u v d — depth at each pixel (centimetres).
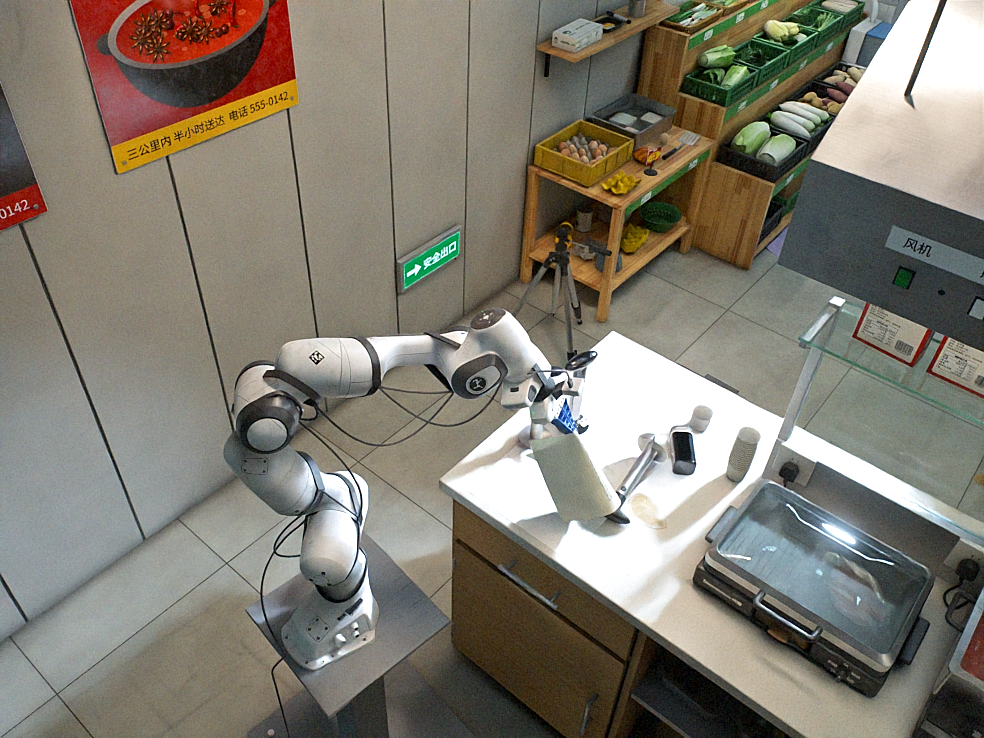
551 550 185.1
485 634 227.8
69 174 205.1
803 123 414.8
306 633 182.1
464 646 241.0
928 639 171.9
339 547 162.5
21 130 191.5
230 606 267.7
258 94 237.3
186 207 236.4
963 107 98.6
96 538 267.2
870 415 343.3
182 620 263.4
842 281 108.5
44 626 260.2
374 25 260.3
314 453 317.4
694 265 419.4
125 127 210.3
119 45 199.6
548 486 185.4
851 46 475.9
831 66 475.4
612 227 350.0
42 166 199.0
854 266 106.3
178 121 221.2
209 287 256.4
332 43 250.6
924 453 328.3
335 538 163.1
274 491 157.1
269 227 264.4
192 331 259.1
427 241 333.8
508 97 332.3
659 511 194.3
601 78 381.4
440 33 285.1
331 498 163.8
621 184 351.1
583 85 372.1
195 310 256.2
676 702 198.2
